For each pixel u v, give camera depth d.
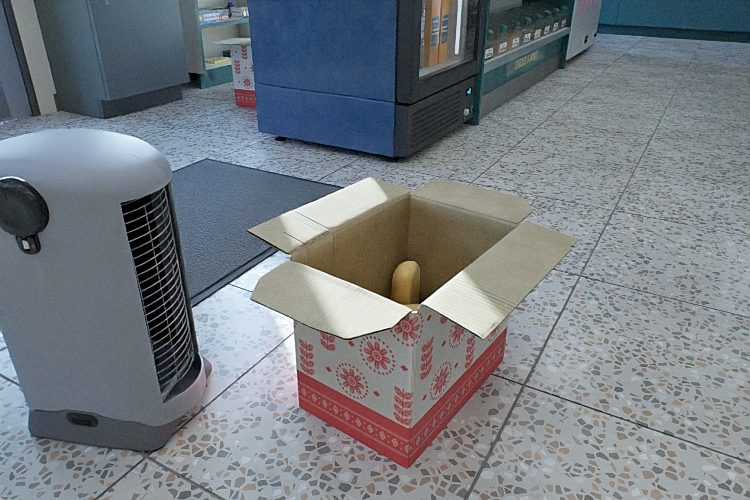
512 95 2.665
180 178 1.709
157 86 2.424
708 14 4.272
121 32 2.222
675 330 1.050
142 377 0.745
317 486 0.742
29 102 2.322
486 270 0.721
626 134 2.160
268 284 0.700
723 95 2.742
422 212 0.955
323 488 0.739
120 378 0.739
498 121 2.316
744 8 4.154
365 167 1.823
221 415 0.854
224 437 0.815
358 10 1.678
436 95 1.890
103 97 2.259
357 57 1.740
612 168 1.824
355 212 0.870
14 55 2.226
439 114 1.948
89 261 0.660
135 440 0.779
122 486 0.741
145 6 2.286
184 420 0.844
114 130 2.176
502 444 0.806
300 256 0.770
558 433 0.825
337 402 0.804
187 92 2.752
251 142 2.051
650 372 0.945
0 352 0.984
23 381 0.777
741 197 1.615
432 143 2.051
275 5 1.811
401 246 0.984
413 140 1.815
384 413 0.750
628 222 1.464
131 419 0.771
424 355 0.701
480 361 0.873
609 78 3.094
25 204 0.616
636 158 1.912
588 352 0.991
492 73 2.362
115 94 2.262
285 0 1.786
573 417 0.853
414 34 1.629
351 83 1.787
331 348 0.766
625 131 2.195
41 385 0.765
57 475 0.756
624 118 2.364
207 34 2.993
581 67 3.379
